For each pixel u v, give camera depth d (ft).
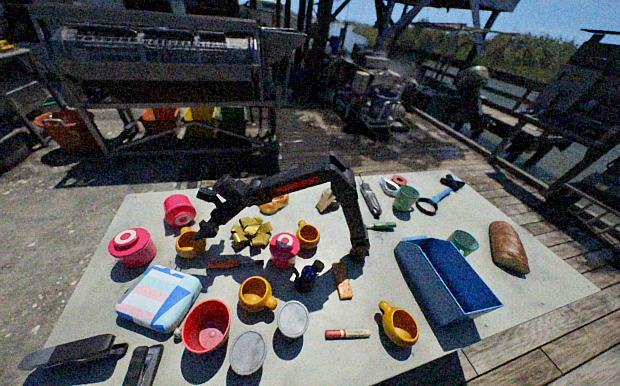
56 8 4.975
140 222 2.486
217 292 2.003
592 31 7.330
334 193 1.688
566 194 7.602
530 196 9.120
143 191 6.489
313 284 2.181
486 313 1.980
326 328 1.889
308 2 26.132
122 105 6.272
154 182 6.849
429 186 3.850
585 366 4.346
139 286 1.799
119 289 1.917
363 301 2.113
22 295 4.048
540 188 9.536
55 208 5.624
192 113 10.032
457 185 3.797
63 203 5.778
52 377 1.450
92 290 1.883
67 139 6.951
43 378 1.441
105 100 11.027
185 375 1.541
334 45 15.853
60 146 7.215
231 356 1.473
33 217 5.340
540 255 2.895
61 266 4.535
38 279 4.290
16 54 6.728
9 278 4.238
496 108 20.658
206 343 1.679
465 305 2.184
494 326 2.089
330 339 1.828
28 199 5.733
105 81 5.930
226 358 1.643
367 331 1.866
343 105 15.434
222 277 2.117
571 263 6.463
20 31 15.536
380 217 3.067
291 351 1.729
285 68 22.570
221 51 6.974
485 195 8.733
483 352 4.304
